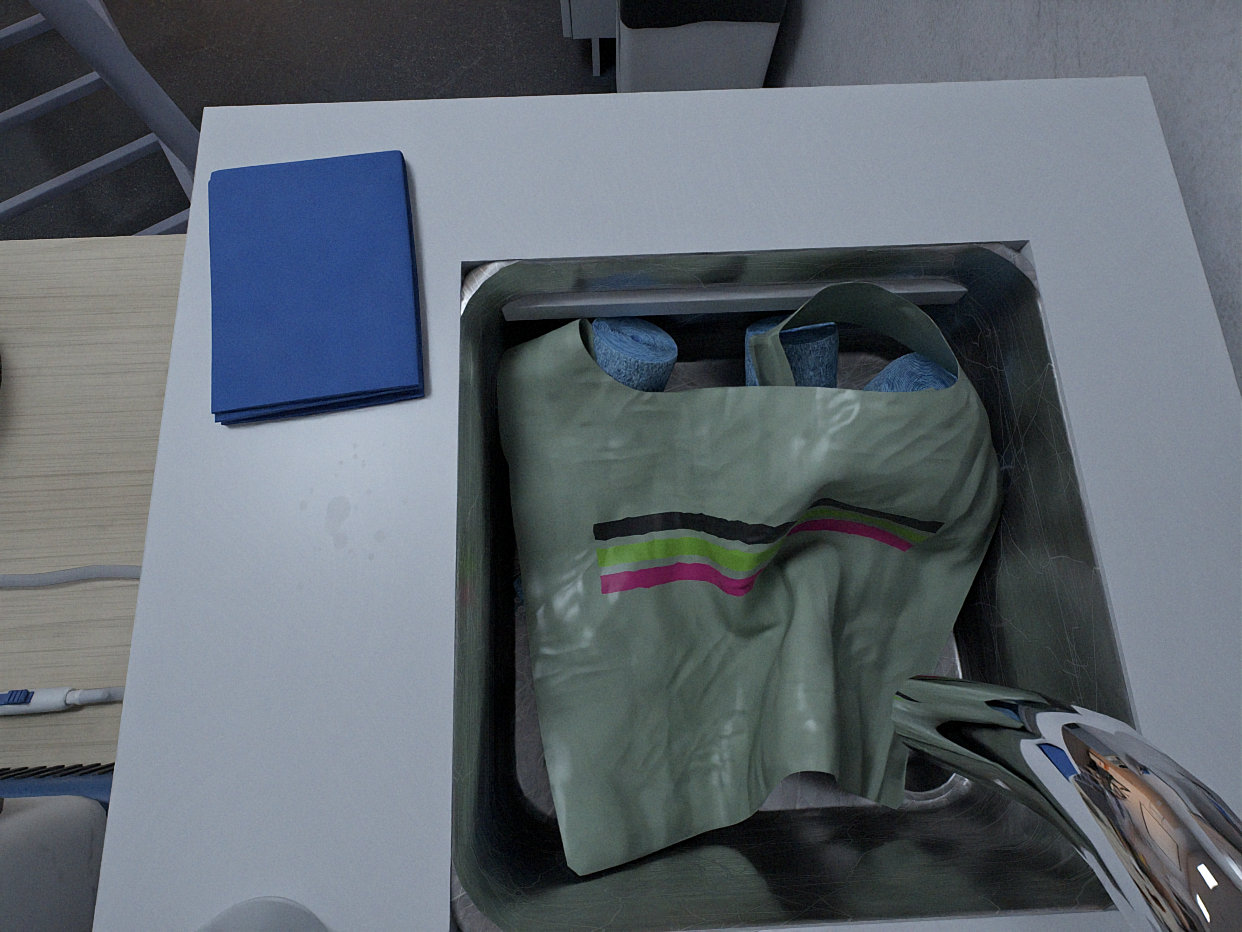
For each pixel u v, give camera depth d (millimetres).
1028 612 376
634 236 363
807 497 353
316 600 313
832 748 329
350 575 316
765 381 394
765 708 366
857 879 324
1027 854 342
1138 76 392
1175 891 87
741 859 357
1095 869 100
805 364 396
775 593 409
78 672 437
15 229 1377
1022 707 123
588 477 401
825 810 426
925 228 366
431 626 311
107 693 429
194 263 358
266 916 280
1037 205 370
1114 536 323
